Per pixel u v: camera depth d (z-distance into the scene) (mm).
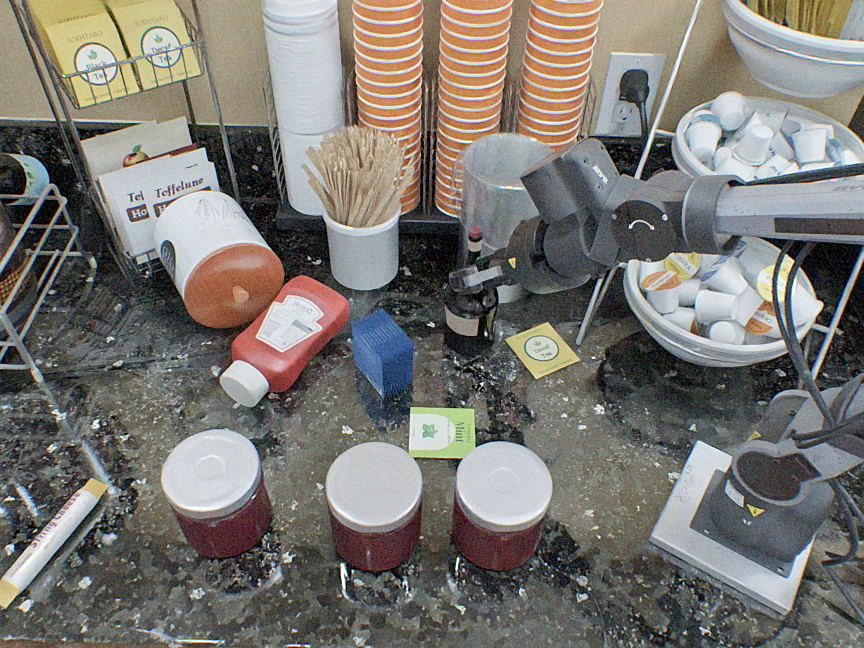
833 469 572
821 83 762
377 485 655
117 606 671
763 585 682
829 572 680
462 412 824
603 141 1019
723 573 690
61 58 748
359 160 884
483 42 826
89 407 820
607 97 983
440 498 752
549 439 804
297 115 893
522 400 839
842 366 883
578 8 796
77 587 682
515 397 842
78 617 664
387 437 801
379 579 693
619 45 937
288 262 988
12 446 784
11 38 946
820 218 486
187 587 684
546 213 639
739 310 786
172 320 912
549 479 662
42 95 1003
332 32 840
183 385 844
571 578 697
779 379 867
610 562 709
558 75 852
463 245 913
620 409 833
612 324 922
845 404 559
